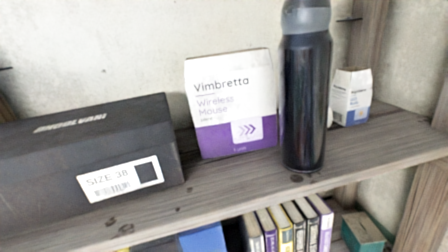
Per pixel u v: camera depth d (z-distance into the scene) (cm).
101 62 49.5
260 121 41.4
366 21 53.4
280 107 33.6
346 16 58.9
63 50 46.9
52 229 31.4
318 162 34.9
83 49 47.7
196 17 50.4
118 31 47.9
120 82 52.1
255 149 44.0
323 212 52.0
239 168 39.2
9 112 47.0
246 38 55.0
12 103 48.6
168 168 35.1
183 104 58.0
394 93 58.3
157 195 35.3
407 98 55.1
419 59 50.3
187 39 51.8
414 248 53.9
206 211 30.9
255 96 39.1
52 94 49.8
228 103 38.9
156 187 35.7
